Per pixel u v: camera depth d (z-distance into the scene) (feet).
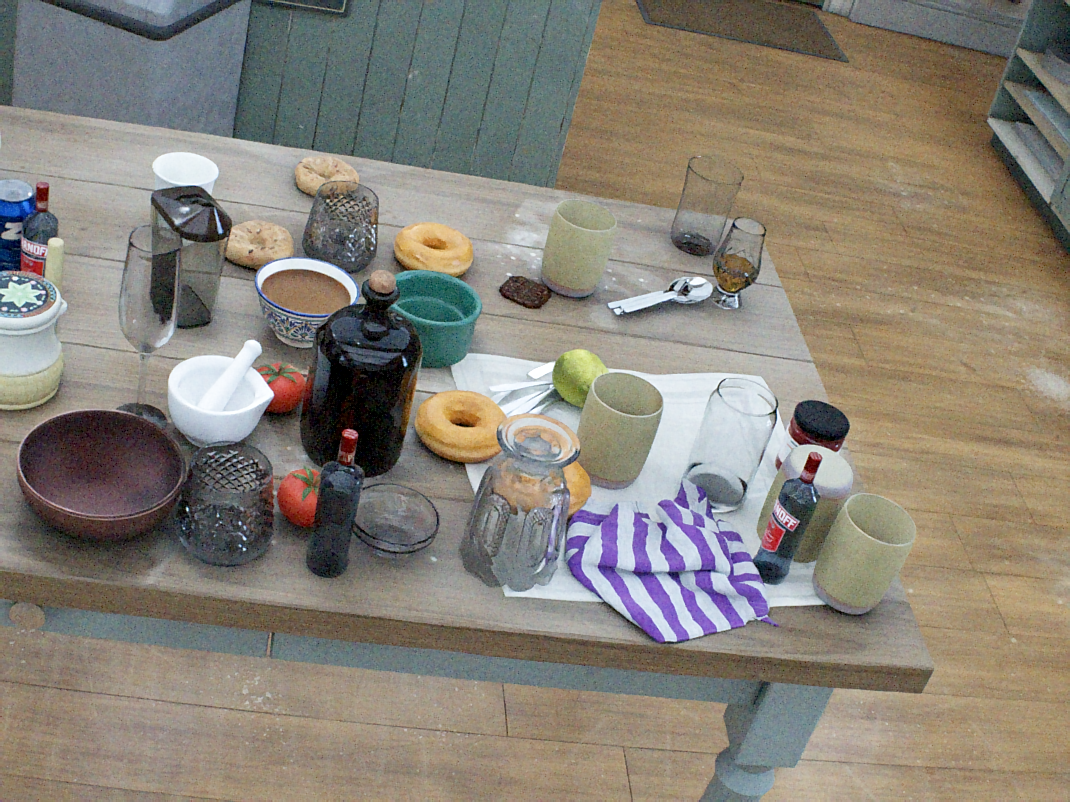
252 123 11.234
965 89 17.693
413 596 4.607
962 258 13.759
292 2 10.659
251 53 10.902
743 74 16.243
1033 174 15.062
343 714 7.626
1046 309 13.326
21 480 4.339
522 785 7.515
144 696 7.399
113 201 6.072
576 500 5.008
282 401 5.104
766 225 13.322
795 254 12.994
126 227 5.933
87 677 7.404
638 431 5.099
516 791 7.474
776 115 15.498
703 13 17.487
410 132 11.401
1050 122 15.082
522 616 4.647
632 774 7.741
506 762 7.617
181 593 4.392
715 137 14.649
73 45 9.209
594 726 7.962
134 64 9.119
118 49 9.107
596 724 7.977
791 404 5.994
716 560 4.912
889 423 11.110
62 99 9.441
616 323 6.187
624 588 4.810
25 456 4.490
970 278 13.454
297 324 5.376
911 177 15.030
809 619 4.943
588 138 13.939
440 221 6.544
